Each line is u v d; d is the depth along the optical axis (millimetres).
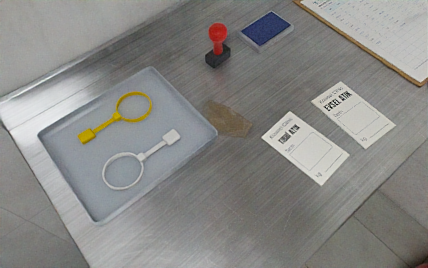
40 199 750
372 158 507
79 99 581
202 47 644
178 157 511
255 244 443
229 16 689
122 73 612
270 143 522
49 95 554
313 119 548
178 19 637
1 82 499
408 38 633
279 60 620
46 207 786
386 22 658
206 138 529
